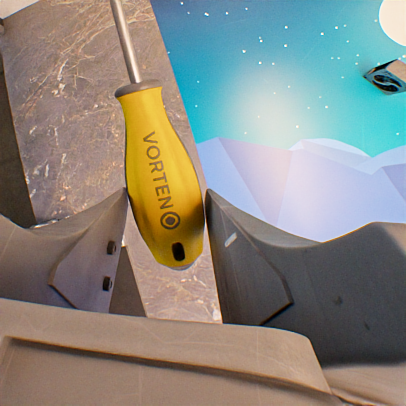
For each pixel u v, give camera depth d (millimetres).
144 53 471
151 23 471
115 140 474
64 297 61
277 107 407
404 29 366
